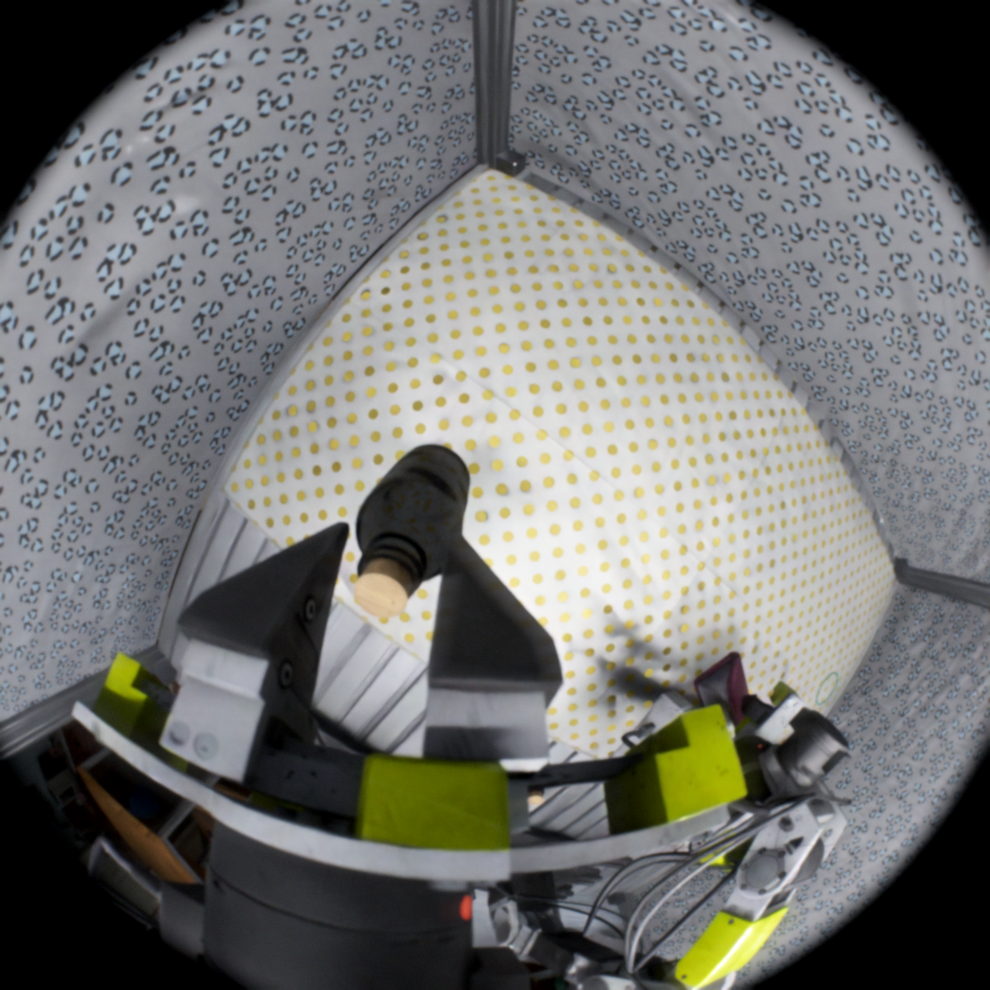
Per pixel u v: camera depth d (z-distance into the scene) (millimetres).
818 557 350
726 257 279
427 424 343
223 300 211
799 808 105
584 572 347
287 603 70
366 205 268
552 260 339
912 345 145
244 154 121
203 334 215
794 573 350
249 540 345
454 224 337
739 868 103
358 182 233
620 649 350
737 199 201
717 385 344
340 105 139
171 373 205
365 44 91
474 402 343
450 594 83
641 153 223
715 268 306
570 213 338
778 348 330
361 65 111
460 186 336
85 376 120
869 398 248
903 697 218
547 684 60
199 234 144
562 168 305
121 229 83
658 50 91
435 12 81
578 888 364
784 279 241
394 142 217
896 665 271
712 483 346
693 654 351
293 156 155
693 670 351
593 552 347
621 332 342
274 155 141
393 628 348
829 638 353
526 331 341
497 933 195
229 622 60
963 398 104
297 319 316
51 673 124
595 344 342
